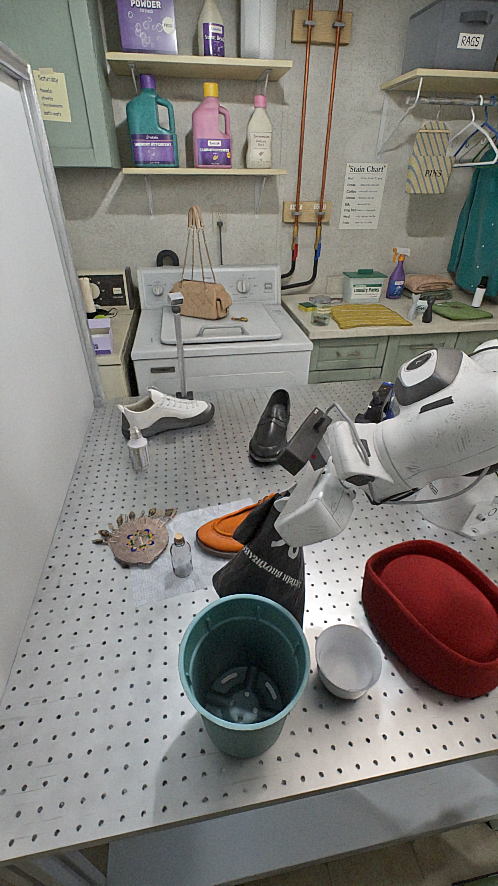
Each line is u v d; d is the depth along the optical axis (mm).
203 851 836
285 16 1549
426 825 871
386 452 422
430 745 536
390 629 627
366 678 592
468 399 377
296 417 1266
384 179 1919
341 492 465
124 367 1447
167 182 1792
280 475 1019
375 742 538
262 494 958
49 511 833
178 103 1645
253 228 1953
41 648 643
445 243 2139
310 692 590
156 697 584
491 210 1851
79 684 598
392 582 656
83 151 1437
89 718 561
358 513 905
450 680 568
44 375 877
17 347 747
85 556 799
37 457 795
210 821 875
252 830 863
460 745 545
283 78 1652
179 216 1875
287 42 1589
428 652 572
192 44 1552
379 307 1919
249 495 955
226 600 543
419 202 2003
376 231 2050
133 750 530
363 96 1727
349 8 1564
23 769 512
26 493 728
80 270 1780
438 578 623
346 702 579
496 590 631
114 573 765
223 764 518
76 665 621
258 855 831
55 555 801
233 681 602
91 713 566
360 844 846
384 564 769
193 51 1564
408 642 598
